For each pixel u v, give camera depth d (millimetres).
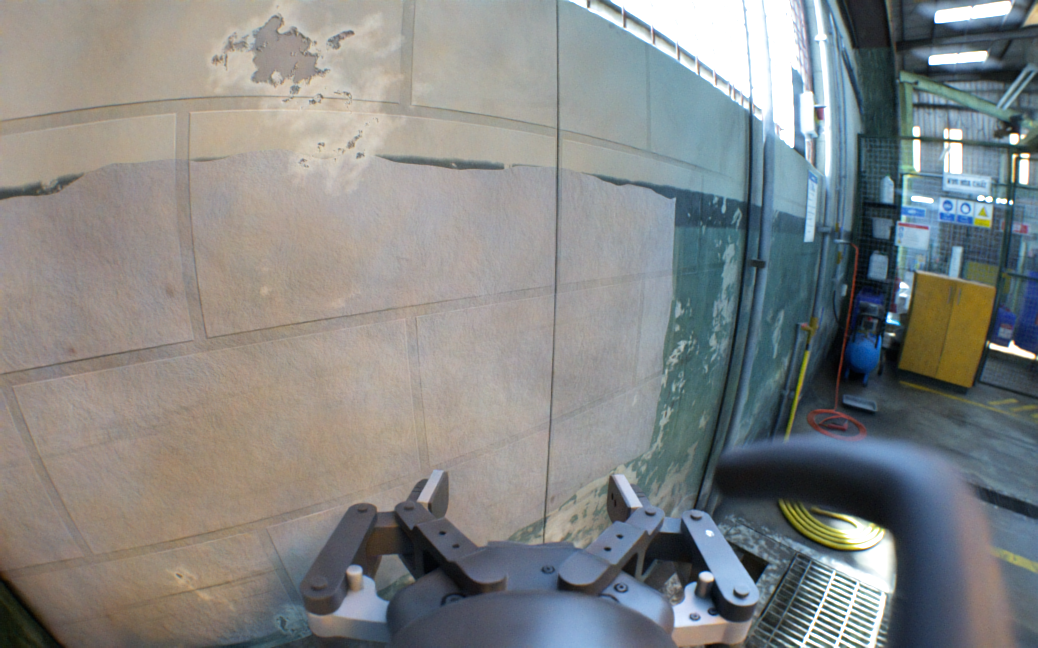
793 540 1051
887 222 2528
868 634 605
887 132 2716
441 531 116
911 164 4531
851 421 1760
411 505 139
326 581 87
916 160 10485
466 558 99
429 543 110
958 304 1756
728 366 935
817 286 1579
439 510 161
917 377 2120
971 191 1726
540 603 61
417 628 61
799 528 1084
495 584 88
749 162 804
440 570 103
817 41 1288
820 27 1244
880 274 2616
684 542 126
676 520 137
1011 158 1379
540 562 109
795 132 1090
